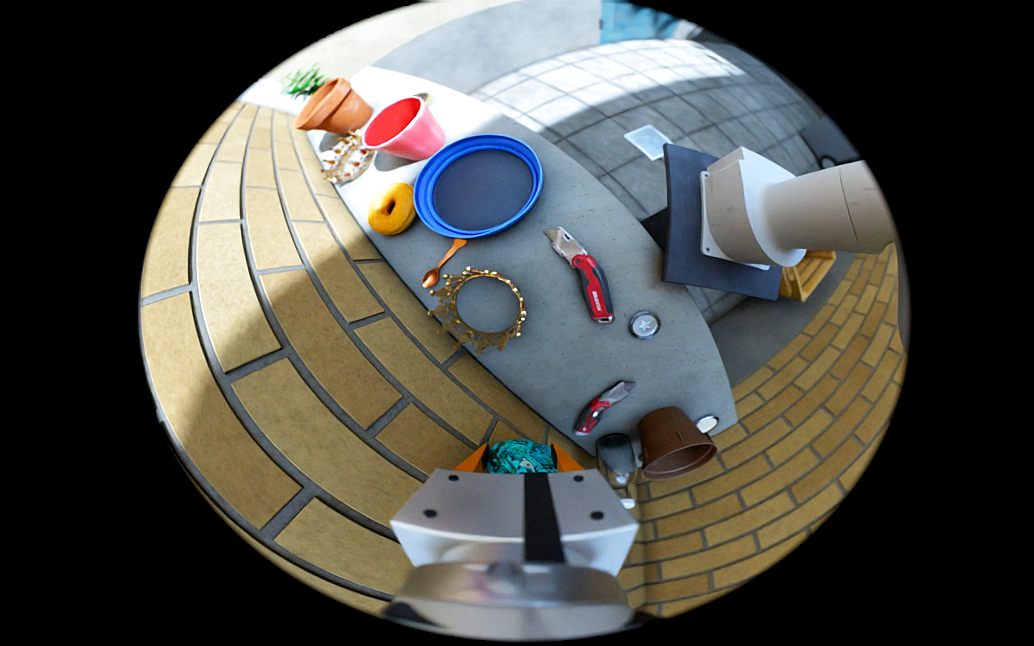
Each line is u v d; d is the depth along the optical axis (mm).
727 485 229
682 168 161
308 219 197
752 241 122
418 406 202
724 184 125
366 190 274
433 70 343
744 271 184
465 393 270
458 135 222
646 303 264
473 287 300
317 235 205
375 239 303
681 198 177
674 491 322
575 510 58
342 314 191
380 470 115
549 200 243
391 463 128
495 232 243
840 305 224
